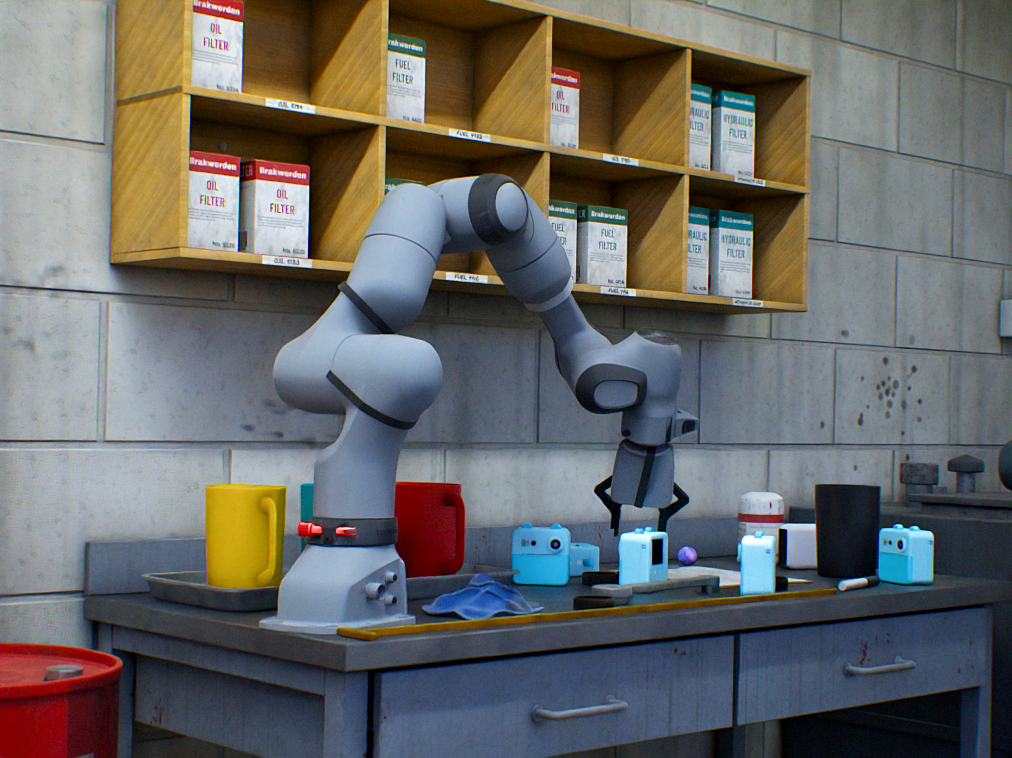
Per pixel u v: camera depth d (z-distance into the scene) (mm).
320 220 2817
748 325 3622
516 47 3007
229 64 2586
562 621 2373
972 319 4188
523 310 3188
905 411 4002
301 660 2167
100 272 2603
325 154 2812
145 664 2552
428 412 3035
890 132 3960
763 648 2655
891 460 3970
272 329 2814
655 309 3429
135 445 2647
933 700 3403
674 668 2519
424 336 3029
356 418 2276
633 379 2701
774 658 2673
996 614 3304
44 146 2541
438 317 3055
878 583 2971
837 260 3827
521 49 2997
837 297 3828
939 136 4092
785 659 2692
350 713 2141
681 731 2529
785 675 2692
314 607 2213
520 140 2907
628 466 2805
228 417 2757
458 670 2239
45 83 2542
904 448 4004
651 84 3255
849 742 3549
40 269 2537
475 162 3080
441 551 2718
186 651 2403
